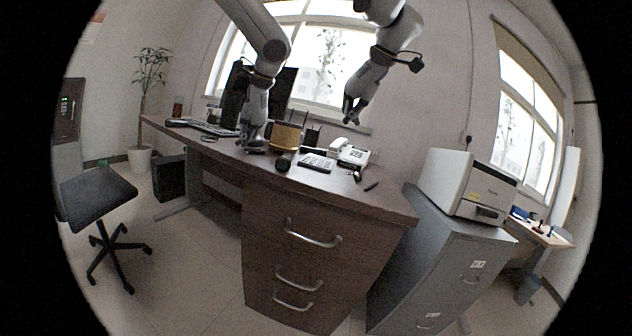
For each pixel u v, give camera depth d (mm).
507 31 493
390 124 930
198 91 1205
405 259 571
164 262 489
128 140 1016
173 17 898
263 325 455
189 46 1183
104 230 206
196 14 1115
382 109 927
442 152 628
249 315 481
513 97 725
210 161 1048
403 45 233
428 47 786
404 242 652
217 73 1226
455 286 379
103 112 527
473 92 750
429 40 773
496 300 514
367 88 311
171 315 260
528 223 428
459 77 771
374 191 398
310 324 438
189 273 534
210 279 575
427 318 422
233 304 502
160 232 646
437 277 391
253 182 374
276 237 386
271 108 827
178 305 332
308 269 383
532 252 551
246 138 387
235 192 1244
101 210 165
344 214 338
